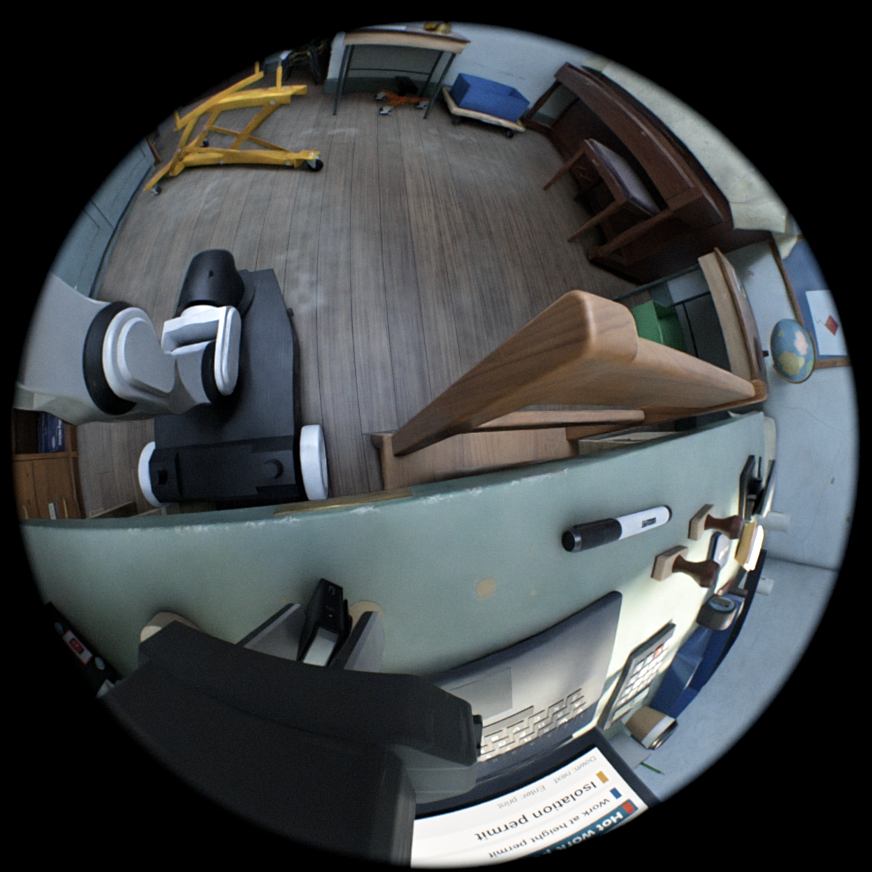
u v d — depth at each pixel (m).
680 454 0.234
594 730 0.192
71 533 0.078
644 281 1.259
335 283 0.853
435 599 0.161
